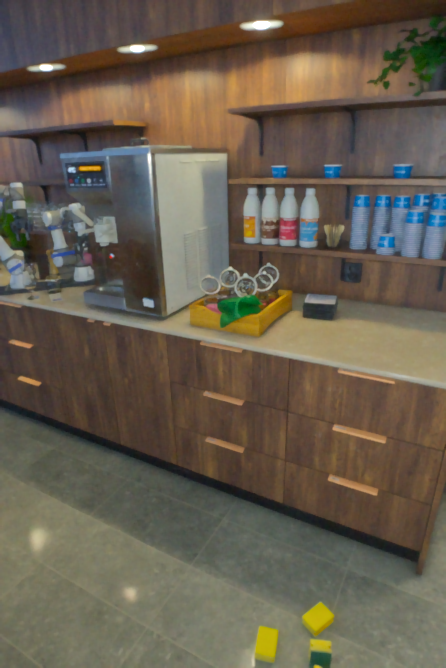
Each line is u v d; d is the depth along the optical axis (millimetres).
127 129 2524
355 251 1891
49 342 2423
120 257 2001
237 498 2194
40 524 2062
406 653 1462
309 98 1979
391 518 1714
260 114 1978
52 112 2755
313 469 1822
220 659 1471
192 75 2213
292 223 1991
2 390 2887
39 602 1684
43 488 2296
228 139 2244
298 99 2005
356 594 1680
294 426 1789
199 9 1729
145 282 1980
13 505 2182
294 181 1874
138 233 1898
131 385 2205
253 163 2225
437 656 1447
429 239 1709
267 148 2161
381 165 1934
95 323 2170
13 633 1567
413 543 1705
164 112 2367
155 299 1987
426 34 1523
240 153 2240
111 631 1572
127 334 2084
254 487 2033
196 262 2178
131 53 2110
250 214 2067
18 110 2894
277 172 1927
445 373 1460
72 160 1935
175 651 1500
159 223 1857
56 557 1884
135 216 1873
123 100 2466
